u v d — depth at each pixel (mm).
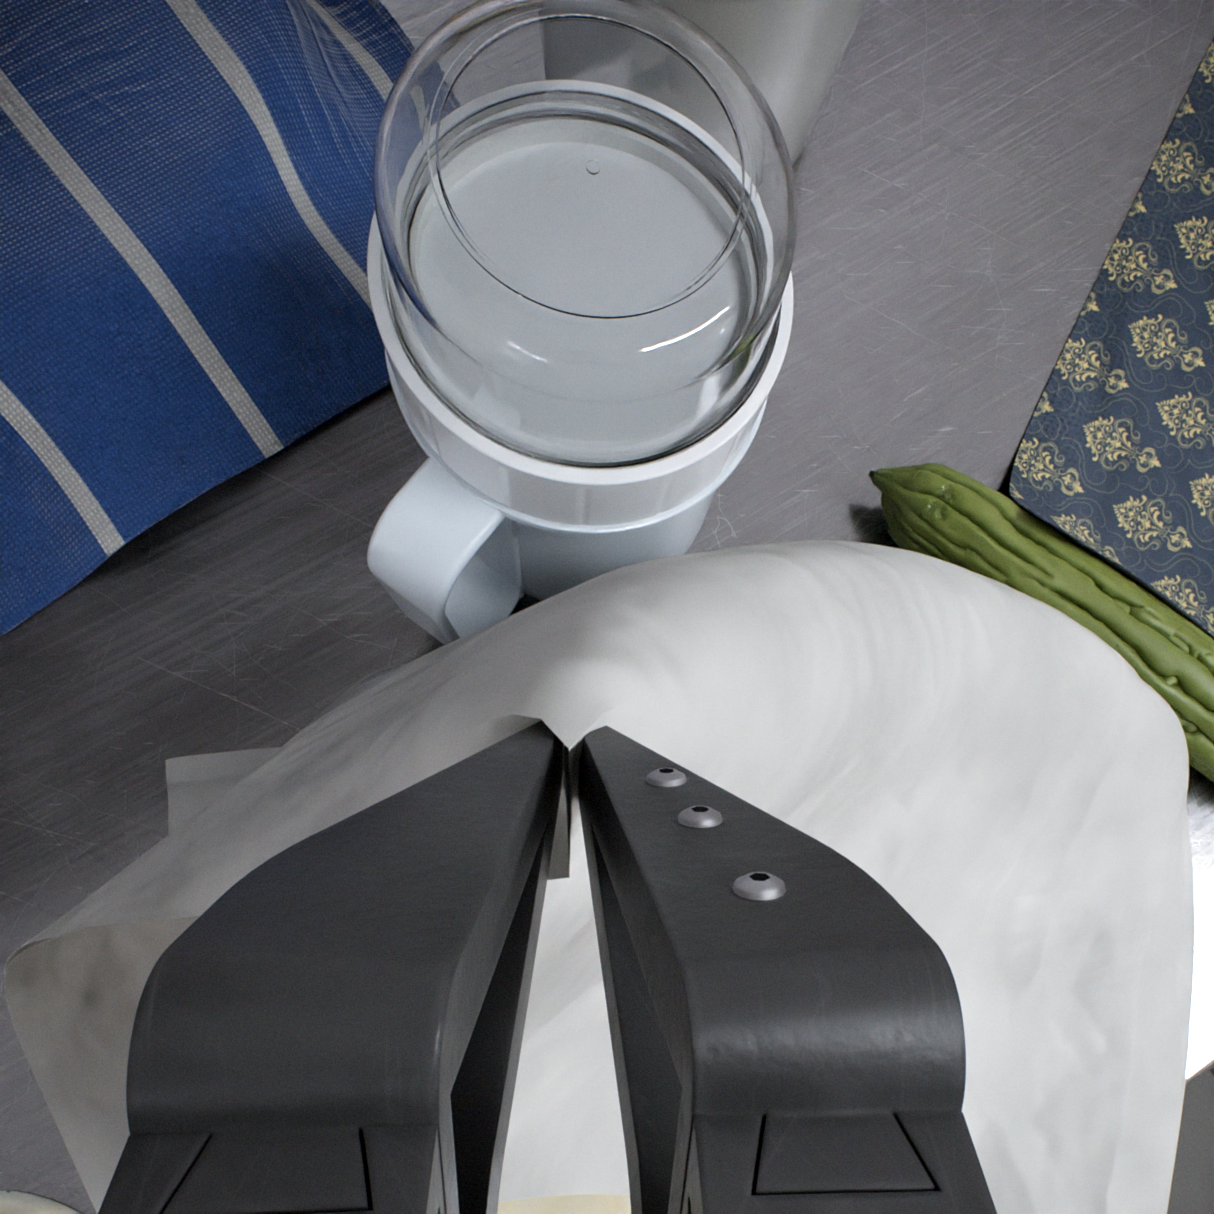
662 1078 110
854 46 414
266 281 343
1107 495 398
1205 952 376
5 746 337
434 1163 71
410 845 94
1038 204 414
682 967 75
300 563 358
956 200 410
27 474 339
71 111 332
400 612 359
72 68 334
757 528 380
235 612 352
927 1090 75
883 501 375
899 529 370
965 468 394
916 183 409
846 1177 71
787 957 76
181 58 339
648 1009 115
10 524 342
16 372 327
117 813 338
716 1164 71
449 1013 73
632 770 118
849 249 402
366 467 366
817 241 400
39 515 342
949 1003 75
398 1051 71
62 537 343
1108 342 407
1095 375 405
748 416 257
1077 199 416
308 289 351
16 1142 321
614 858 109
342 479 364
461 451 255
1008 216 412
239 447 352
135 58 337
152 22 339
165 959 72
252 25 343
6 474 339
